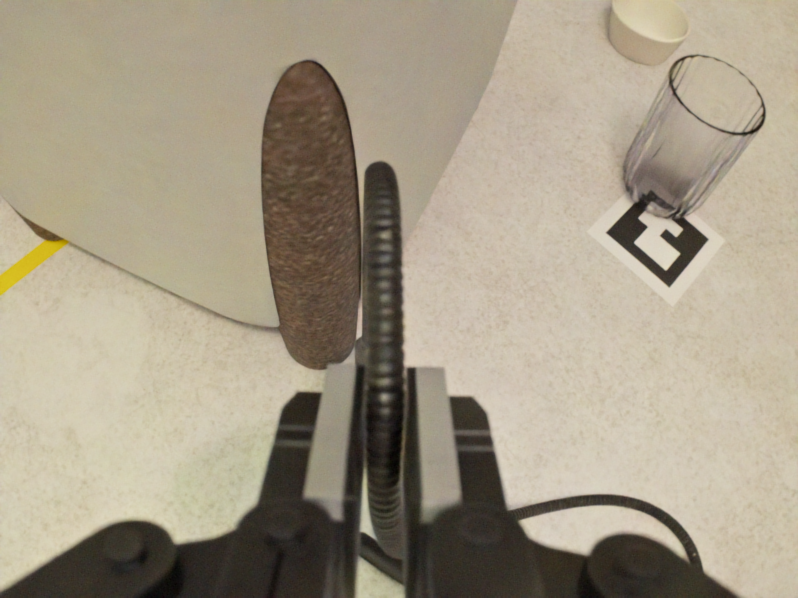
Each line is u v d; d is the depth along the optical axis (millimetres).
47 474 323
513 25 494
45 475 323
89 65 133
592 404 357
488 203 414
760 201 430
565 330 377
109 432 337
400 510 118
